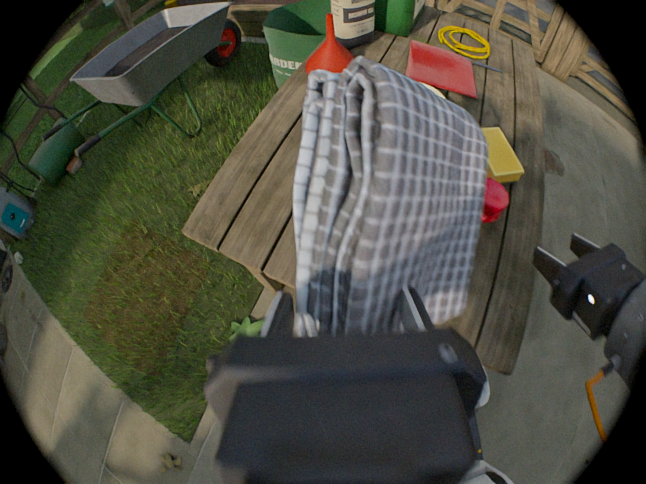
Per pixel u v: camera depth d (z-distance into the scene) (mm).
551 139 1396
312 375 103
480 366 108
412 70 561
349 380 101
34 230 1393
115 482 911
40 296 1276
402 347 110
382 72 123
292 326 182
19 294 1299
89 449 969
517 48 618
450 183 182
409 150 140
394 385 96
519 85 553
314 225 172
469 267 228
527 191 453
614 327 151
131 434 1013
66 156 1471
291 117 534
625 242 1131
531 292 393
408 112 133
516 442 898
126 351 1144
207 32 1157
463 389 103
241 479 72
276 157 504
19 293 1301
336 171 155
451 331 115
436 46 606
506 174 426
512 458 873
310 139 166
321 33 1507
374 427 82
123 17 1342
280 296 181
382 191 135
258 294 1204
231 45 1666
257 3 1672
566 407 907
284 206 470
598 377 141
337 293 168
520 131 500
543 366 998
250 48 1805
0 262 1370
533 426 910
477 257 421
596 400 880
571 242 274
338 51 525
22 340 1185
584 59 1337
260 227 461
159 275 1252
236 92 1607
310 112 163
